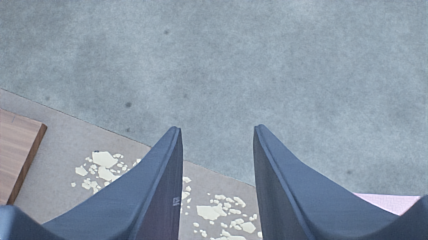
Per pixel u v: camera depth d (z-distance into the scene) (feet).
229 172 4.816
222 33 5.258
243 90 5.059
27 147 1.815
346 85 5.033
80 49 5.268
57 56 5.255
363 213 0.267
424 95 4.971
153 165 0.367
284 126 4.931
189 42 5.241
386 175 4.748
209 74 5.125
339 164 4.798
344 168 4.784
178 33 5.277
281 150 0.396
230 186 1.798
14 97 1.933
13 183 1.777
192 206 1.782
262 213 0.448
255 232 1.746
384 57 5.108
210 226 1.758
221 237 1.746
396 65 5.077
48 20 5.389
